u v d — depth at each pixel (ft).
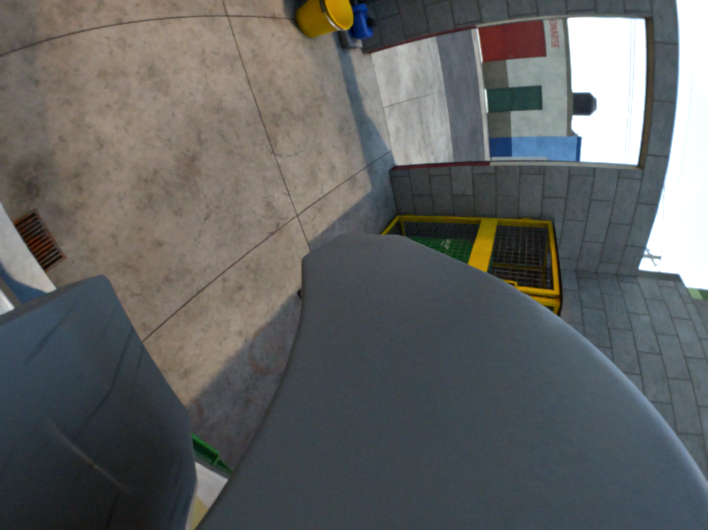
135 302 2.875
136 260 2.859
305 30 4.524
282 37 4.222
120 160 2.523
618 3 3.035
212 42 3.157
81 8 1.568
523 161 6.593
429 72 11.121
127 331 0.196
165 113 2.877
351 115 6.413
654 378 3.877
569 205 6.268
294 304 5.449
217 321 3.967
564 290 6.691
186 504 0.183
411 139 9.791
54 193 1.940
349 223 6.852
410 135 9.682
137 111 2.564
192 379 3.605
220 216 3.858
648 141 4.310
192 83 3.087
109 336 0.165
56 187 1.949
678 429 2.898
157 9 2.336
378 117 7.553
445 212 8.360
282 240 5.012
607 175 5.305
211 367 3.894
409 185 8.411
